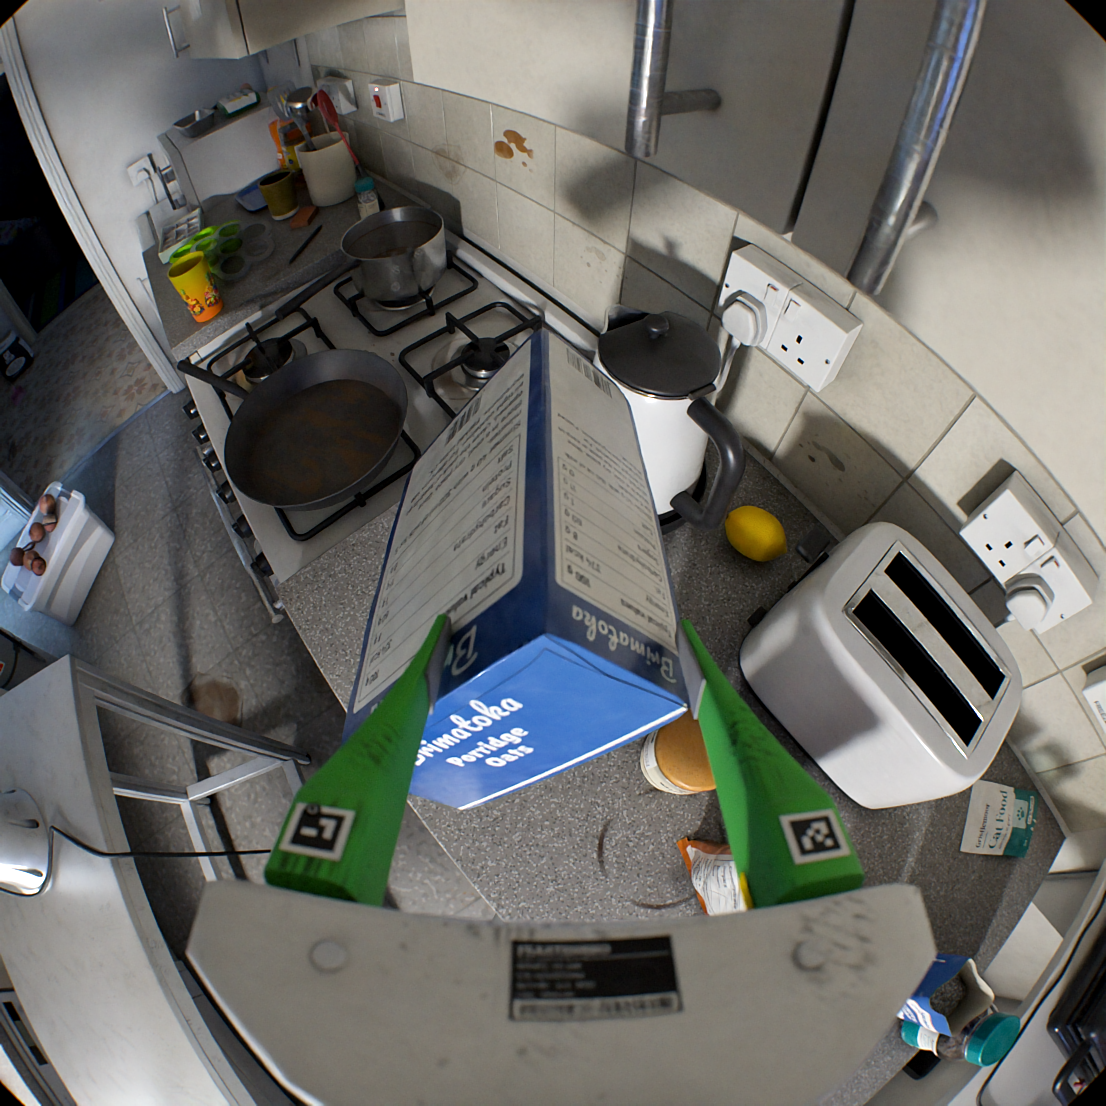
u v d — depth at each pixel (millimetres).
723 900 378
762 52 122
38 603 1318
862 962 60
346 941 67
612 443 260
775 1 100
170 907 1140
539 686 168
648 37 115
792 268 476
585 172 610
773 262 480
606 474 233
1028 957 594
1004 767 509
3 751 475
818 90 119
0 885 379
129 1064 298
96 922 395
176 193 1316
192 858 1223
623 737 194
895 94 99
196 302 809
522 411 246
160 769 1334
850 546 441
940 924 430
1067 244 84
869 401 499
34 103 617
